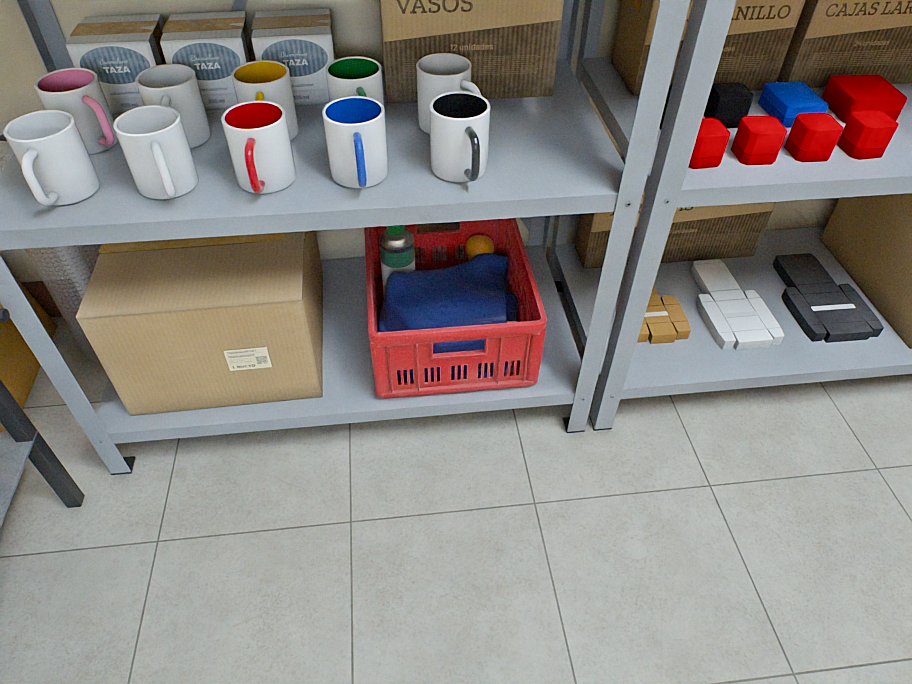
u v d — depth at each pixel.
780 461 1.273
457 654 1.021
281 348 1.116
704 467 1.262
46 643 1.028
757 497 1.217
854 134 0.983
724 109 1.031
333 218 0.899
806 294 1.394
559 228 1.515
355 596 1.083
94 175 0.907
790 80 1.142
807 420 1.342
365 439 1.300
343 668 1.006
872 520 1.187
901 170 0.973
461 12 1.014
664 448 1.291
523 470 1.254
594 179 0.949
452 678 0.997
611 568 1.120
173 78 0.991
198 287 1.063
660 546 1.149
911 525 1.180
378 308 1.371
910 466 1.267
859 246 1.433
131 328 1.042
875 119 0.972
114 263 1.102
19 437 1.041
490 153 0.997
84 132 0.956
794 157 0.991
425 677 0.998
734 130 1.052
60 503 1.197
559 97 1.126
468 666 1.009
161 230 0.881
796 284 1.416
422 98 0.997
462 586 1.096
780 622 1.059
